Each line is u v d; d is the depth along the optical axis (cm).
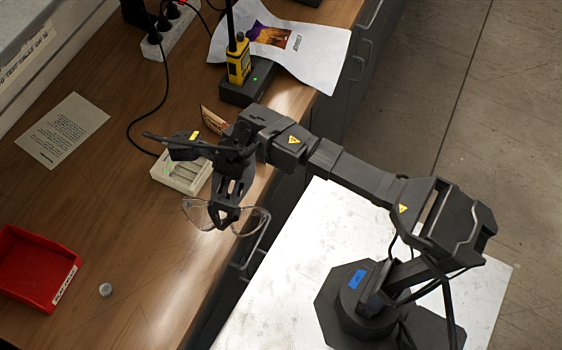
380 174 71.8
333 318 105.6
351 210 119.4
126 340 93.7
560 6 270.8
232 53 110.6
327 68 127.4
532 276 194.7
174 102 122.2
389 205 70.2
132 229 105.2
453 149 224.6
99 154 114.7
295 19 136.5
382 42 221.9
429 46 256.3
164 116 120.0
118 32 134.2
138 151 115.0
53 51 122.5
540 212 208.6
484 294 109.0
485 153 223.4
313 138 73.1
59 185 110.6
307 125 139.7
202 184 109.7
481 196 212.5
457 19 266.1
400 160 221.7
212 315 117.1
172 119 119.6
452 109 235.9
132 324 95.2
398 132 229.4
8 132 117.9
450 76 246.1
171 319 95.7
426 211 209.0
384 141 226.9
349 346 102.7
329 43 131.7
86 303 97.3
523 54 253.3
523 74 246.6
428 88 242.4
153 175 109.6
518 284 193.1
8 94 114.3
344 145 225.9
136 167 112.9
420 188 70.2
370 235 116.1
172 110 120.9
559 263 197.3
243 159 79.6
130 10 132.7
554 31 261.3
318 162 72.1
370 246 114.7
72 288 98.8
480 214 69.3
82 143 116.2
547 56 252.5
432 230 66.8
